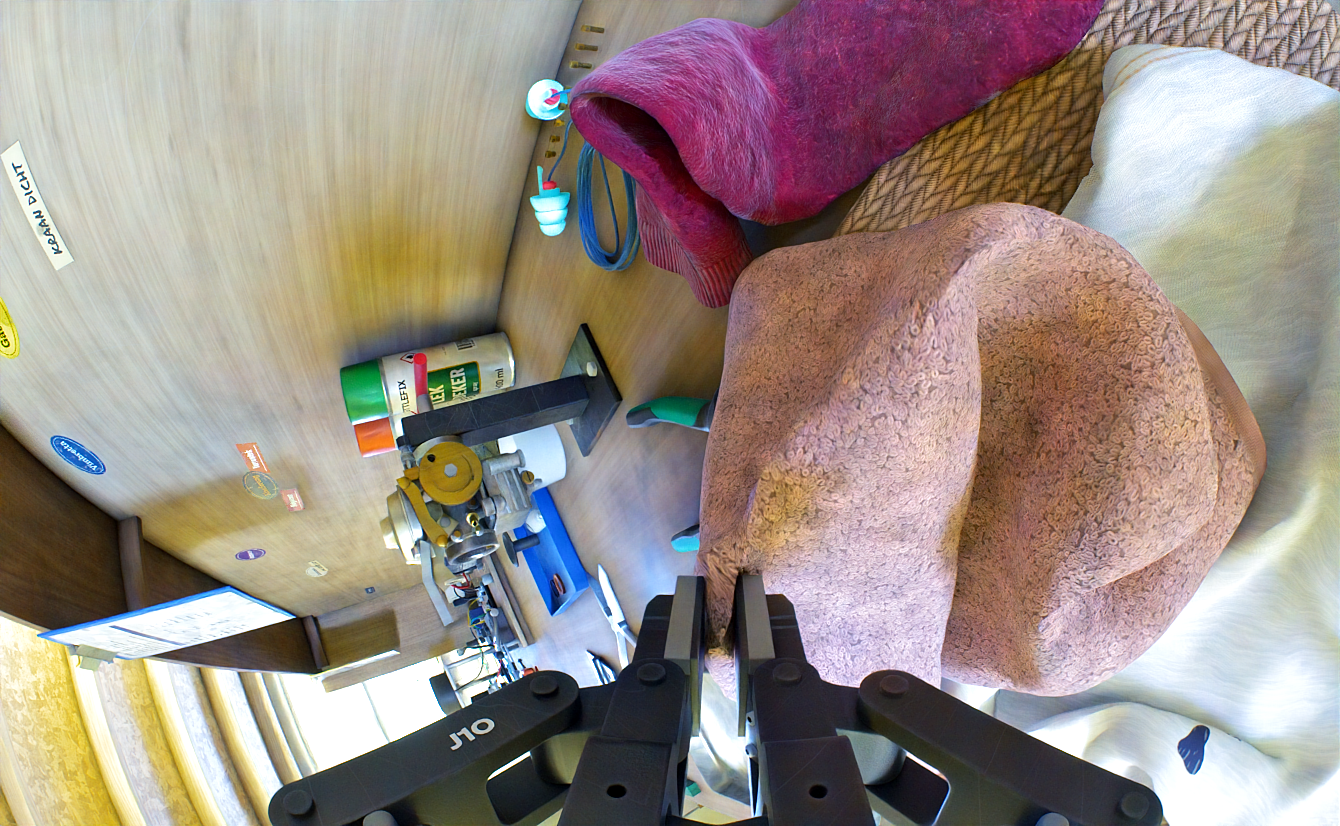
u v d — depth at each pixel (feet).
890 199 0.526
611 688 0.274
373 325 1.560
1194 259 0.265
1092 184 0.300
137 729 2.286
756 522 0.377
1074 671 0.279
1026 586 0.303
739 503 0.447
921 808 0.200
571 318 1.325
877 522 0.374
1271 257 0.196
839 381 0.346
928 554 0.396
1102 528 0.253
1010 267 0.303
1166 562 0.260
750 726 0.260
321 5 0.618
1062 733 0.367
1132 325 0.246
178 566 1.896
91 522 1.054
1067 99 0.328
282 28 0.600
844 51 0.497
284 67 0.678
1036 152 0.374
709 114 0.490
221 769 3.744
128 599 1.183
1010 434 0.370
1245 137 0.179
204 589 2.176
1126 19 0.243
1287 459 0.192
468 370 1.727
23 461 0.596
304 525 2.536
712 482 0.500
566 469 1.624
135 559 1.297
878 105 0.486
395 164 1.092
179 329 0.990
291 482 2.067
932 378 0.302
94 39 0.246
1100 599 0.295
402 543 0.899
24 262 0.374
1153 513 0.228
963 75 0.382
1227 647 0.248
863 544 0.390
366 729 7.700
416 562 0.942
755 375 0.554
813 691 0.244
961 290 0.285
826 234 0.628
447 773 0.175
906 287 0.315
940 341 0.295
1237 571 0.220
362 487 2.545
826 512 0.377
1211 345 0.250
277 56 0.645
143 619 0.811
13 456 0.530
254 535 2.270
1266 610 0.211
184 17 0.406
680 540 1.002
